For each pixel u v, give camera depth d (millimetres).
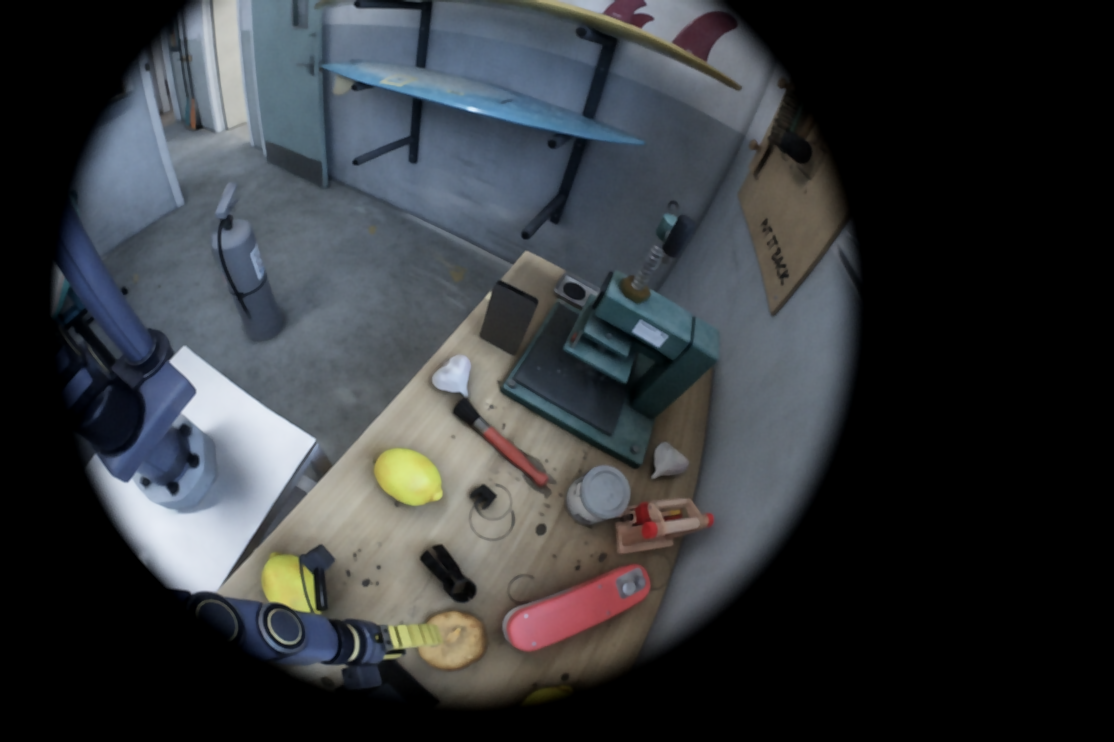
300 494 949
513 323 586
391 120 2064
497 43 1419
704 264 1092
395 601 342
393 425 520
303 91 2087
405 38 1631
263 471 471
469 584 356
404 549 394
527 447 520
